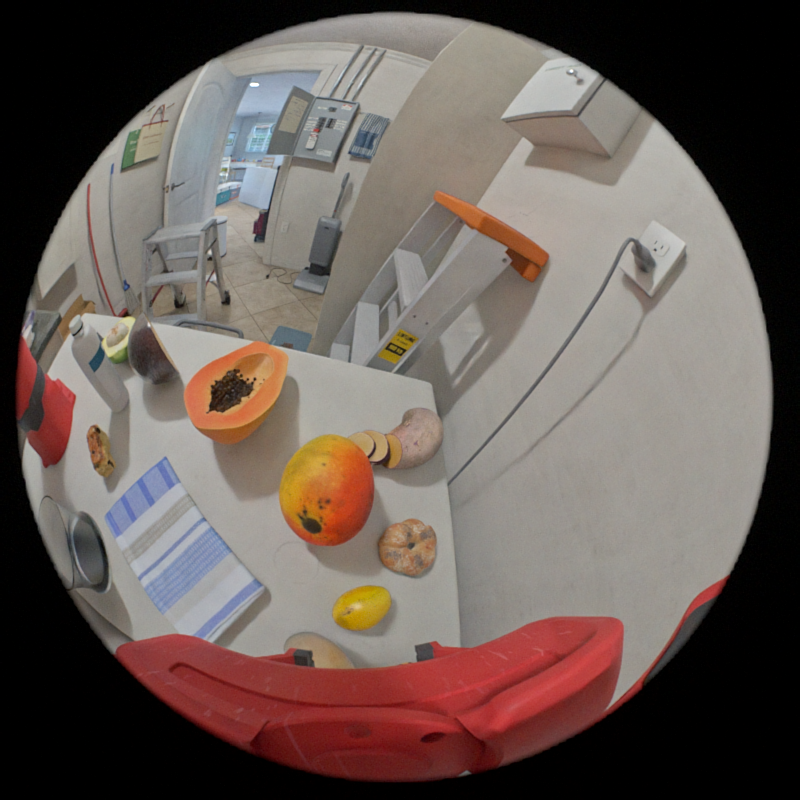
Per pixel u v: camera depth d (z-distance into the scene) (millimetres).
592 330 245
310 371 412
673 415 120
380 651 191
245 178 2382
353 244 699
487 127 323
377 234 674
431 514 353
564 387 288
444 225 647
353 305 918
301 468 216
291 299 1739
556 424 291
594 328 242
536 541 264
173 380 276
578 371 266
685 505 76
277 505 269
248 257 1852
